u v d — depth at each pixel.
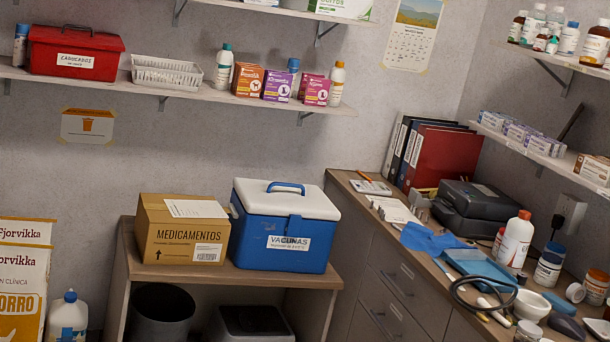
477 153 2.363
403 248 1.933
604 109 1.899
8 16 2.143
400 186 2.428
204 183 2.453
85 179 2.353
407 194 2.365
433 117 2.544
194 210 2.186
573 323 1.576
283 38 2.358
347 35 2.405
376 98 2.501
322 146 2.511
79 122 2.290
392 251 2.013
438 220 2.186
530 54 1.899
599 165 1.641
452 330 1.685
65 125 2.282
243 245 2.142
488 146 2.379
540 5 1.936
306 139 2.489
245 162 2.464
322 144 2.509
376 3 2.394
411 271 1.898
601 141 1.896
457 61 2.528
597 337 1.582
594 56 1.704
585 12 2.011
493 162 2.342
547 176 2.084
